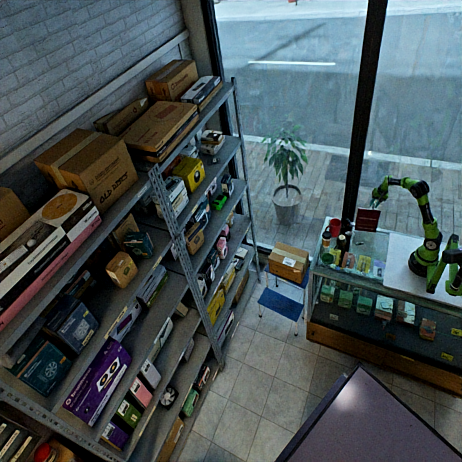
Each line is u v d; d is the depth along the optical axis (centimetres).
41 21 125.5
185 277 189.4
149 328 169.9
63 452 162.8
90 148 123.4
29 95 126.5
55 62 133.4
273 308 274.5
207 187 186.1
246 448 228.1
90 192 117.9
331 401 143.4
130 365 157.4
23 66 122.6
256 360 269.9
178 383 219.0
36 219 109.8
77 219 111.3
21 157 126.2
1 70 116.2
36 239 102.4
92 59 149.0
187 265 181.3
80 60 143.6
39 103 130.6
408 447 128.4
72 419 144.2
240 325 294.1
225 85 192.7
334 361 259.4
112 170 124.6
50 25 128.8
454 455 124.7
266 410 242.8
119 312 136.5
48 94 133.3
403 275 191.3
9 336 93.6
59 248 107.2
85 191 117.4
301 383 252.0
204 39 206.3
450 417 222.1
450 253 124.1
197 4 193.8
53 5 128.5
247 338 284.5
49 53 130.5
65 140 131.7
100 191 121.8
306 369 258.6
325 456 130.5
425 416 224.6
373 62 173.1
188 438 238.0
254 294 314.2
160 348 199.1
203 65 218.9
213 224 216.2
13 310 97.2
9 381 122.7
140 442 198.0
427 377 228.6
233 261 281.5
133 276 148.4
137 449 195.6
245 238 331.9
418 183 166.2
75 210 110.0
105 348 144.2
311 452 132.2
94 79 152.0
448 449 126.2
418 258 185.9
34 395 117.4
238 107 204.2
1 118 119.0
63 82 138.2
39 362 109.8
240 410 245.6
